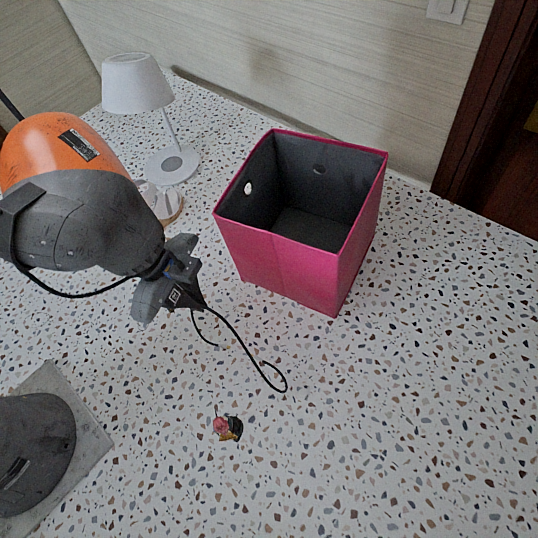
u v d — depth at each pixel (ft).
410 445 2.308
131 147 4.277
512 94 2.776
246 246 2.495
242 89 4.583
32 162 1.191
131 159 4.163
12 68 6.468
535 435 2.242
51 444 2.452
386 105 3.280
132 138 4.364
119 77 2.925
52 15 6.498
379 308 2.812
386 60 2.973
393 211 3.269
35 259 1.235
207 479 2.370
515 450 2.217
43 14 6.395
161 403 2.669
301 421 2.472
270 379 2.648
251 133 4.103
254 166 2.681
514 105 3.113
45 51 6.700
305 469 2.321
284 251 2.305
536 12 2.105
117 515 2.336
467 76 2.630
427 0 2.462
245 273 2.916
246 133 4.115
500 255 2.900
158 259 1.687
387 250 3.069
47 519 2.380
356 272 2.980
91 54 7.139
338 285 2.374
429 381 2.489
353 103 3.523
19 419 2.271
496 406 2.354
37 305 3.284
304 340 2.764
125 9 5.137
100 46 6.588
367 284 2.932
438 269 2.912
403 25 2.685
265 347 2.778
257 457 2.396
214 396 2.641
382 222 3.224
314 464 2.329
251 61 4.100
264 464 2.369
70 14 6.502
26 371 2.958
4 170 1.232
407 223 3.181
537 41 2.443
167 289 1.780
